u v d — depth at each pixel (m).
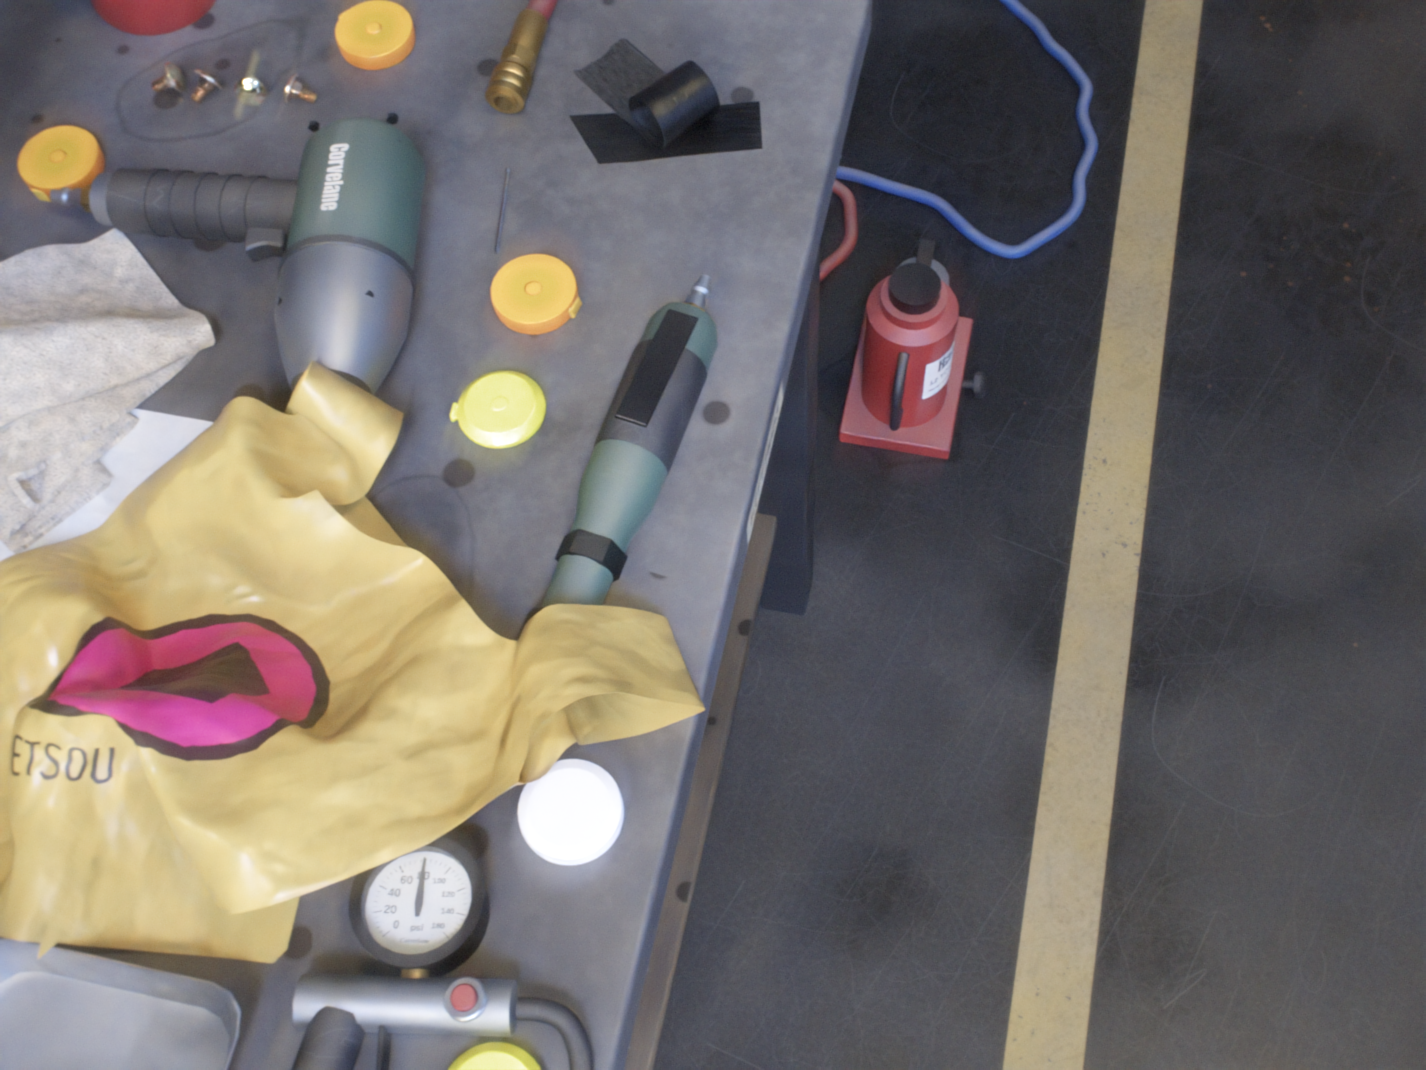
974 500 1.903
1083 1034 1.616
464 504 0.914
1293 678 1.786
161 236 0.996
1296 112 2.161
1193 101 2.176
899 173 2.135
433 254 0.997
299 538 0.848
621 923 0.800
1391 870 1.683
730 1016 1.637
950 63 2.222
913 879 1.696
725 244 0.993
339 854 0.756
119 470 0.931
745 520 0.906
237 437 0.853
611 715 0.839
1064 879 1.690
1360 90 2.175
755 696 1.797
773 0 1.087
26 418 0.926
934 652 1.815
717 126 1.036
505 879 0.812
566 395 0.945
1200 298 2.026
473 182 1.022
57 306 0.949
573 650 0.801
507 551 0.899
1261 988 1.632
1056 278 2.048
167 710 0.771
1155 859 1.697
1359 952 1.645
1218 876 1.686
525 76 1.037
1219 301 2.023
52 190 1.007
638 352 0.912
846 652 1.818
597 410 0.940
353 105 1.056
